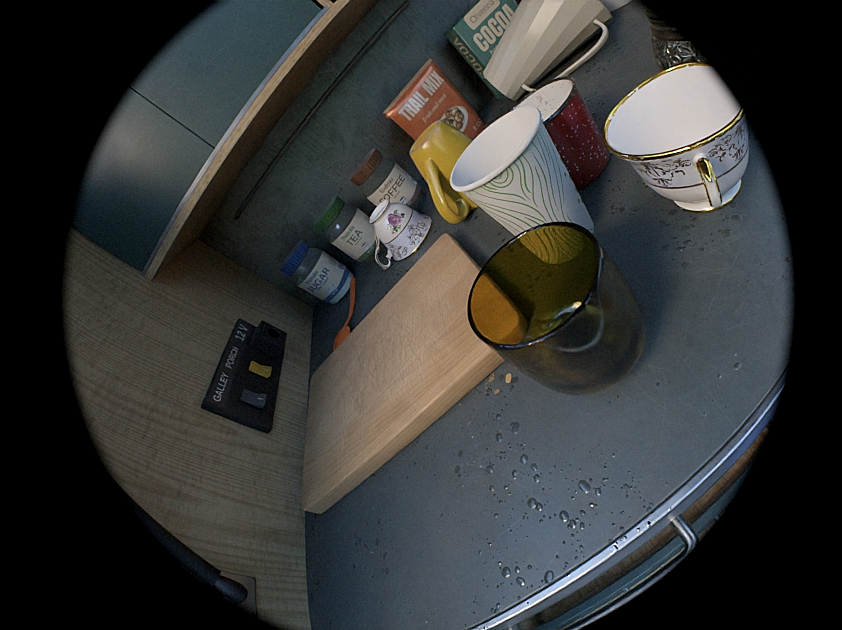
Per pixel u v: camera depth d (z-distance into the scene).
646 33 0.350
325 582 0.255
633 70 0.332
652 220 0.221
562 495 0.170
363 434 0.301
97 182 0.355
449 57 0.590
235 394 0.387
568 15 0.385
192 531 0.237
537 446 0.197
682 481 0.132
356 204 0.674
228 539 0.256
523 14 0.416
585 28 0.400
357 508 0.282
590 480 0.164
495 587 0.164
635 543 0.137
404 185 0.563
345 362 0.414
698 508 0.372
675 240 0.199
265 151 0.580
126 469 0.232
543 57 0.444
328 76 0.551
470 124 0.560
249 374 0.432
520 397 0.226
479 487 0.210
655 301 0.190
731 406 0.132
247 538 0.270
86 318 0.304
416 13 0.538
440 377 0.266
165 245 0.418
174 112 0.355
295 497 0.346
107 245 0.396
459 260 0.344
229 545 0.252
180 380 0.354
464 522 0.202
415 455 0.268
